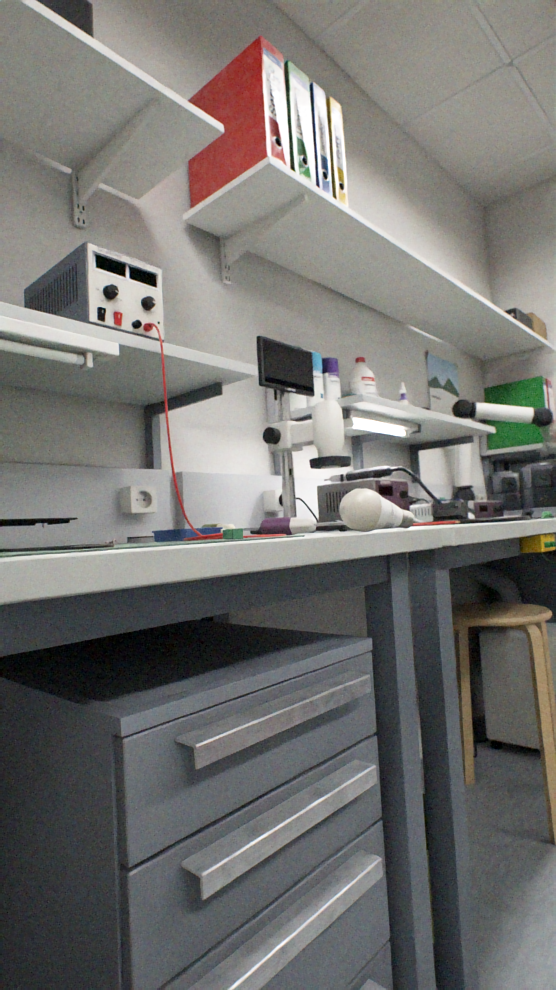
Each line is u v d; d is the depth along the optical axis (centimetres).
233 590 60.1
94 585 42.4
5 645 42.4
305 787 69.2
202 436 145.5
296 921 62.9
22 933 65.5
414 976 78.8
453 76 219.8
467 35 201.4
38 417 113.6
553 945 114.8
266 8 182.1
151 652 81.0
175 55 150.4
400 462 218.9
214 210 141.0
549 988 104.3
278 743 66.4
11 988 67.4
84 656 80.6
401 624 83.5
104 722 53.5
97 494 118.2
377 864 73.2
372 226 154.4
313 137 142.6
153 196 140.5
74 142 113.9
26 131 110.1
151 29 145.0
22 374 102.6
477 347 265.6
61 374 104.0
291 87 135.7
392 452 215.1
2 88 99.4
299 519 89.9
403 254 169.7
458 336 248.3
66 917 58.2
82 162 120.1
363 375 183.9
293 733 68.5
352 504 73.3
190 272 147.4
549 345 269.3
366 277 184.2
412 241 244.2
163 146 116.6
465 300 207.9
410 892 79.4
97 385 112.9
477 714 249.7
